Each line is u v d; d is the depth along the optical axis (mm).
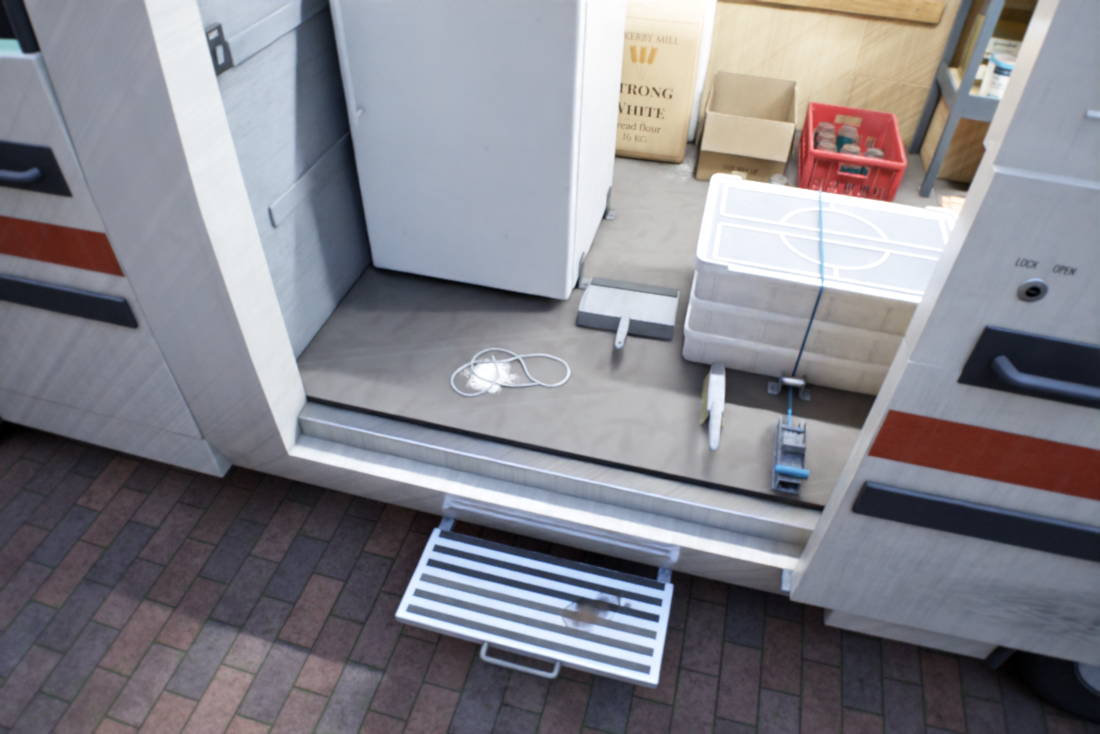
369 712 1694
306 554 2003
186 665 1761
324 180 1736
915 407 1005
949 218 1751
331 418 1654
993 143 787
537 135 1596
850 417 1665
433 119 1635
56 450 2248
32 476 2171
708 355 1759
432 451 1610
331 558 1996
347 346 1811
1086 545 1079
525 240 1794
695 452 1582
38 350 1639
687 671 1783
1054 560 1135
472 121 1614
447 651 1810
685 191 2395
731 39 2610
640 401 1691
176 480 2177
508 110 1574
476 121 1611
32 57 1086
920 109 2588
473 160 1680
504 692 1738
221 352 1455
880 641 1843
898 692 1745
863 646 1833
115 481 2167
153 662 1763
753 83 2542
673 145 2476
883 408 1034
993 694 1738
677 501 1508
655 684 1478
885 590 1306
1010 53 2225
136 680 1728
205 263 1292
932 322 912
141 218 1258
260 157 1470
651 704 1722
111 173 1208
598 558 2014
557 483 1570
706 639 1845
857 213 1762
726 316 1669
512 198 1722
